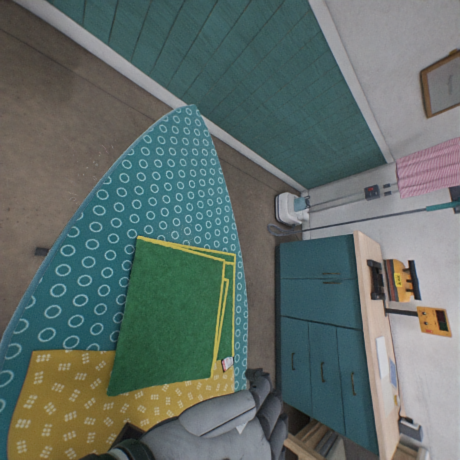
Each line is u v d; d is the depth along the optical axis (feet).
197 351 1.114
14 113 2.951
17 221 2.804
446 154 4.438
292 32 3.321
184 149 1.279
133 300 0.918
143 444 0.420
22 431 0.679
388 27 3.265
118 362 0.846
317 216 8.070
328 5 3.037
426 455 4.732
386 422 4.169
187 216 1.225
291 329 5.747
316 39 3.401
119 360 0.848
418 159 4.749
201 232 1.280
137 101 4.234
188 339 1.088
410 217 5.920
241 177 6.209
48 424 0.719
